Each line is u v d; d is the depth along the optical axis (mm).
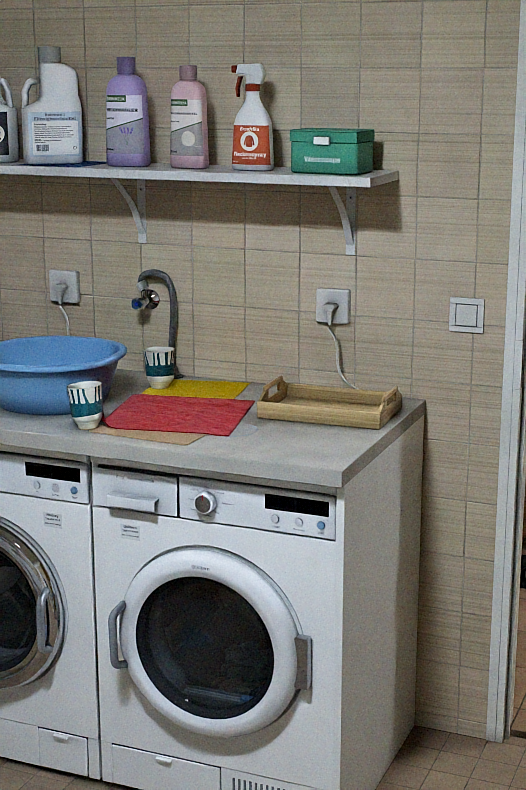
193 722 2940
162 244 3398
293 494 2753
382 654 3079
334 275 3231
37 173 3238
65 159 3286
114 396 3240
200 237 3349
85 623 3051
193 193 3328
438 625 3345
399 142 3088
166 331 3453
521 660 3812
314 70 3128
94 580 3027
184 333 3433
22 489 3026
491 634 3286
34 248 3552
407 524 3177
